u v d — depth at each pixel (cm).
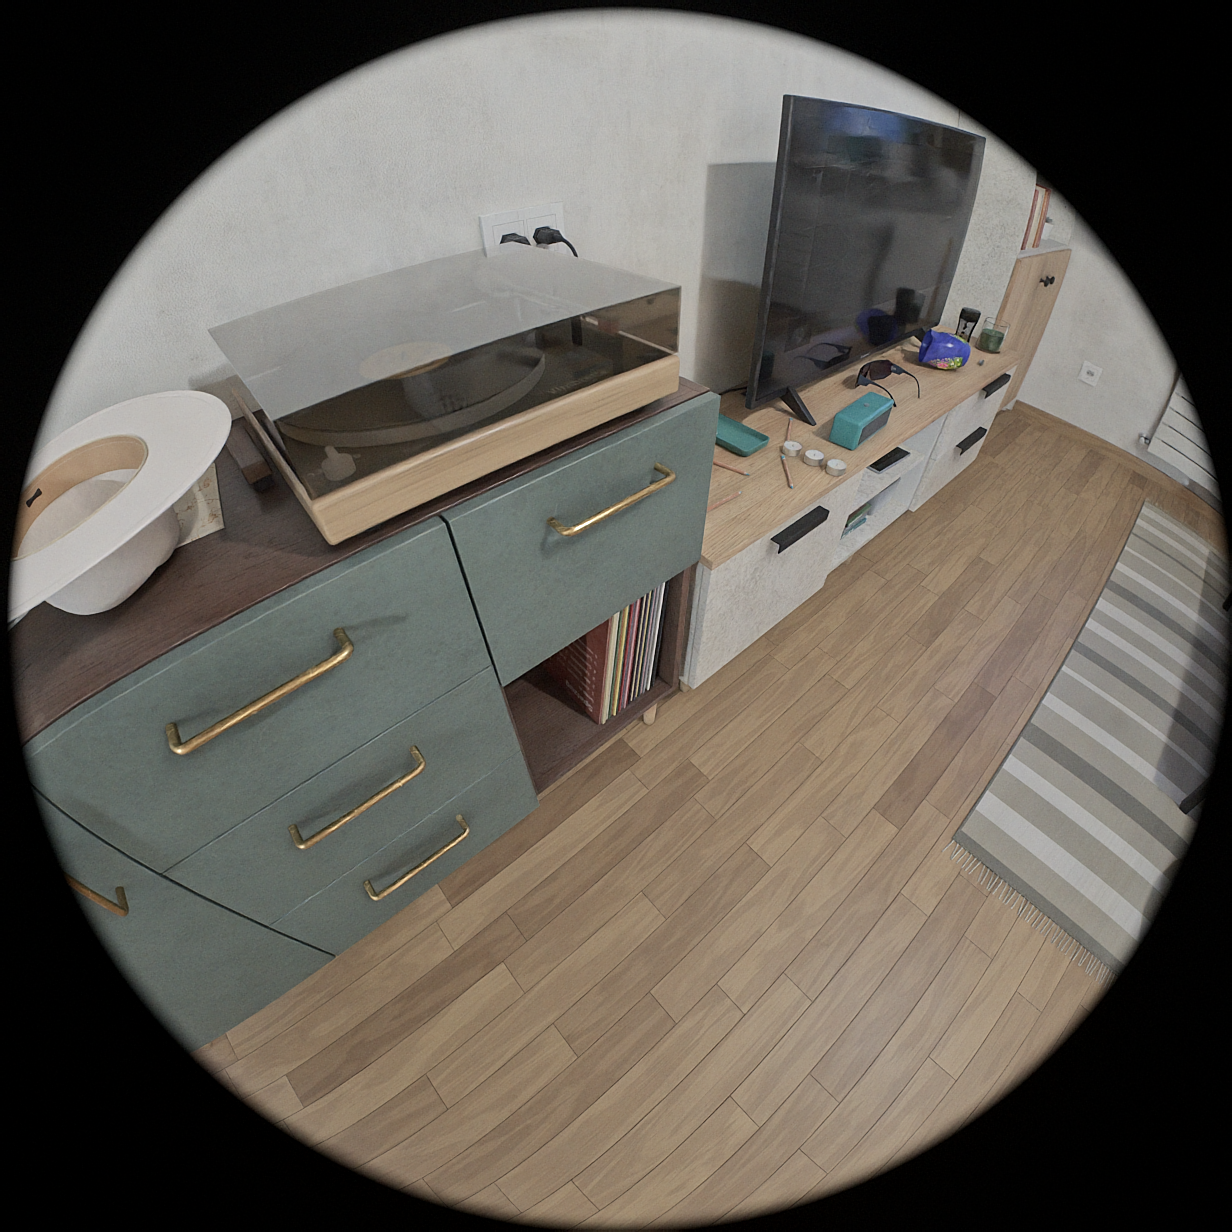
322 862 64.1
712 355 121.1
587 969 91.1
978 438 158.4
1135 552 162.8
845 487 111.2
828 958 90.9
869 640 140.4
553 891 100.4
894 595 151.4
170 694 39.0
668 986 89.0
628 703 109.9
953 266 139.2
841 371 139.0
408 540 47.1
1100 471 197.8
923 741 119.8
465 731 69.0
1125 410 191.5
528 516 55.0
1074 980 82.9
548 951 93.2
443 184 65.3
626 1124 74.9
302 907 66.4
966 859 101.2
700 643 106.6
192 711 41.2
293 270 60.1
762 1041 82.5
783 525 100.8
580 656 100.4
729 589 100.9
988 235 143.5
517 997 88.0
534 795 93.5
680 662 116.8
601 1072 80.2
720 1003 86.9
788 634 142.4
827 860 102.9
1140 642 136.3
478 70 57.9
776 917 96.2
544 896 99.8
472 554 52.8
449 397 47.5
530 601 62.9
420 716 61.4
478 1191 67.0
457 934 95.1
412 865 79.3
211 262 53.2
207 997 62.6
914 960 89.5
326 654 47.7
